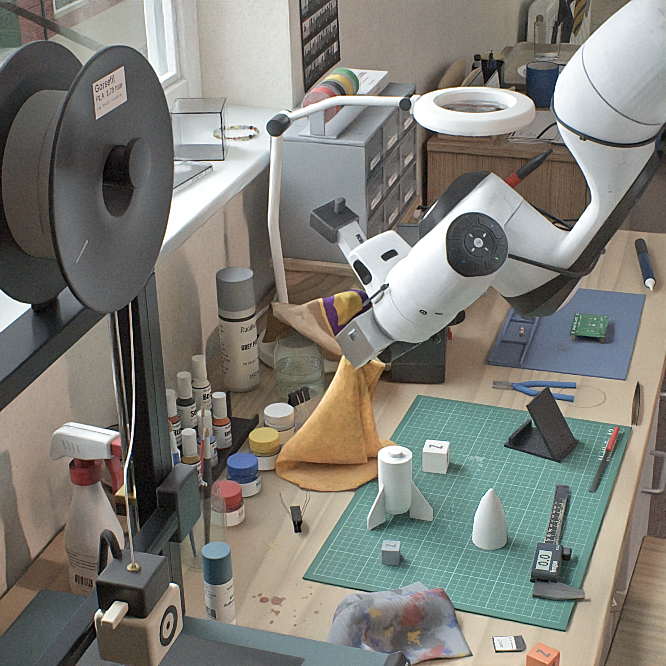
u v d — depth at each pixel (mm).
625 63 1249
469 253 1391
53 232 933
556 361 1989
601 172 1344
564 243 1451
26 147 970
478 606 1477
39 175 965
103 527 1464
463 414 1855
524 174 2332
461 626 1452
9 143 974
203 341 2018
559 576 1522
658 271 2280
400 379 1938
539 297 1474
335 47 2450
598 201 1377
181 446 1736
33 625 1351
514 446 1769
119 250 1032
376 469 1717
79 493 1454
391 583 1518
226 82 2290
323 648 1309
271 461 1734
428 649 1414
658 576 1595
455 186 1474
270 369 1994
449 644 1422
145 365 1200
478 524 1566
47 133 969
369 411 1718
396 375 1936
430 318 1476
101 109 977
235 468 1668
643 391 1908
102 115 979
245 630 1336
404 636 1434
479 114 1769
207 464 1492
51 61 1023
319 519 1640
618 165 1332
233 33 2248
